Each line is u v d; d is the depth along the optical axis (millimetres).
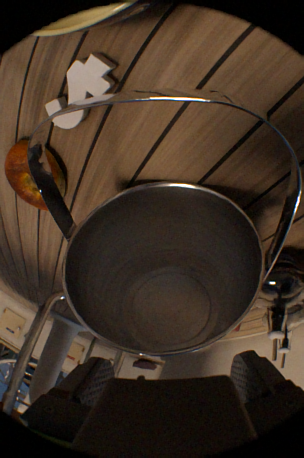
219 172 176
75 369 85
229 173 173
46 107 148
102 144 186
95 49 111
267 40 73
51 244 379
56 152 206
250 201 188
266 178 163
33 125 181
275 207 182
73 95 137
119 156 192
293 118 114
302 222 182
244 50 88
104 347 1879
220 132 147
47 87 143
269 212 189
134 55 113
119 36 100
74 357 1695
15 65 121
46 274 539
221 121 140
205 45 94
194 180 191
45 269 508
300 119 111
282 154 141
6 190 288
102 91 131
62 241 357
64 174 229
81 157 204
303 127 115
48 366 867
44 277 571
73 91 134
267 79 99
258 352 450
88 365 91
